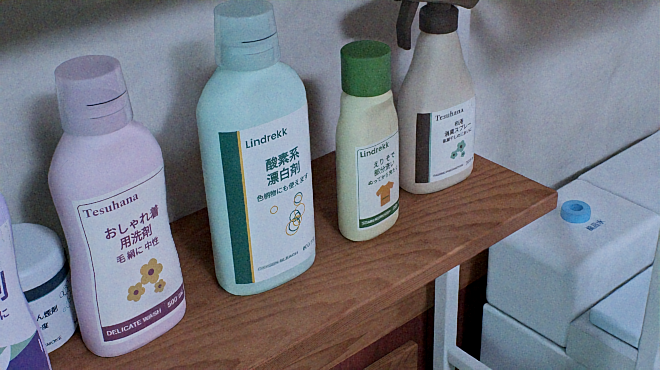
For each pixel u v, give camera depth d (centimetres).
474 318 127.8
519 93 115.8
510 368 116.9
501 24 108.0
